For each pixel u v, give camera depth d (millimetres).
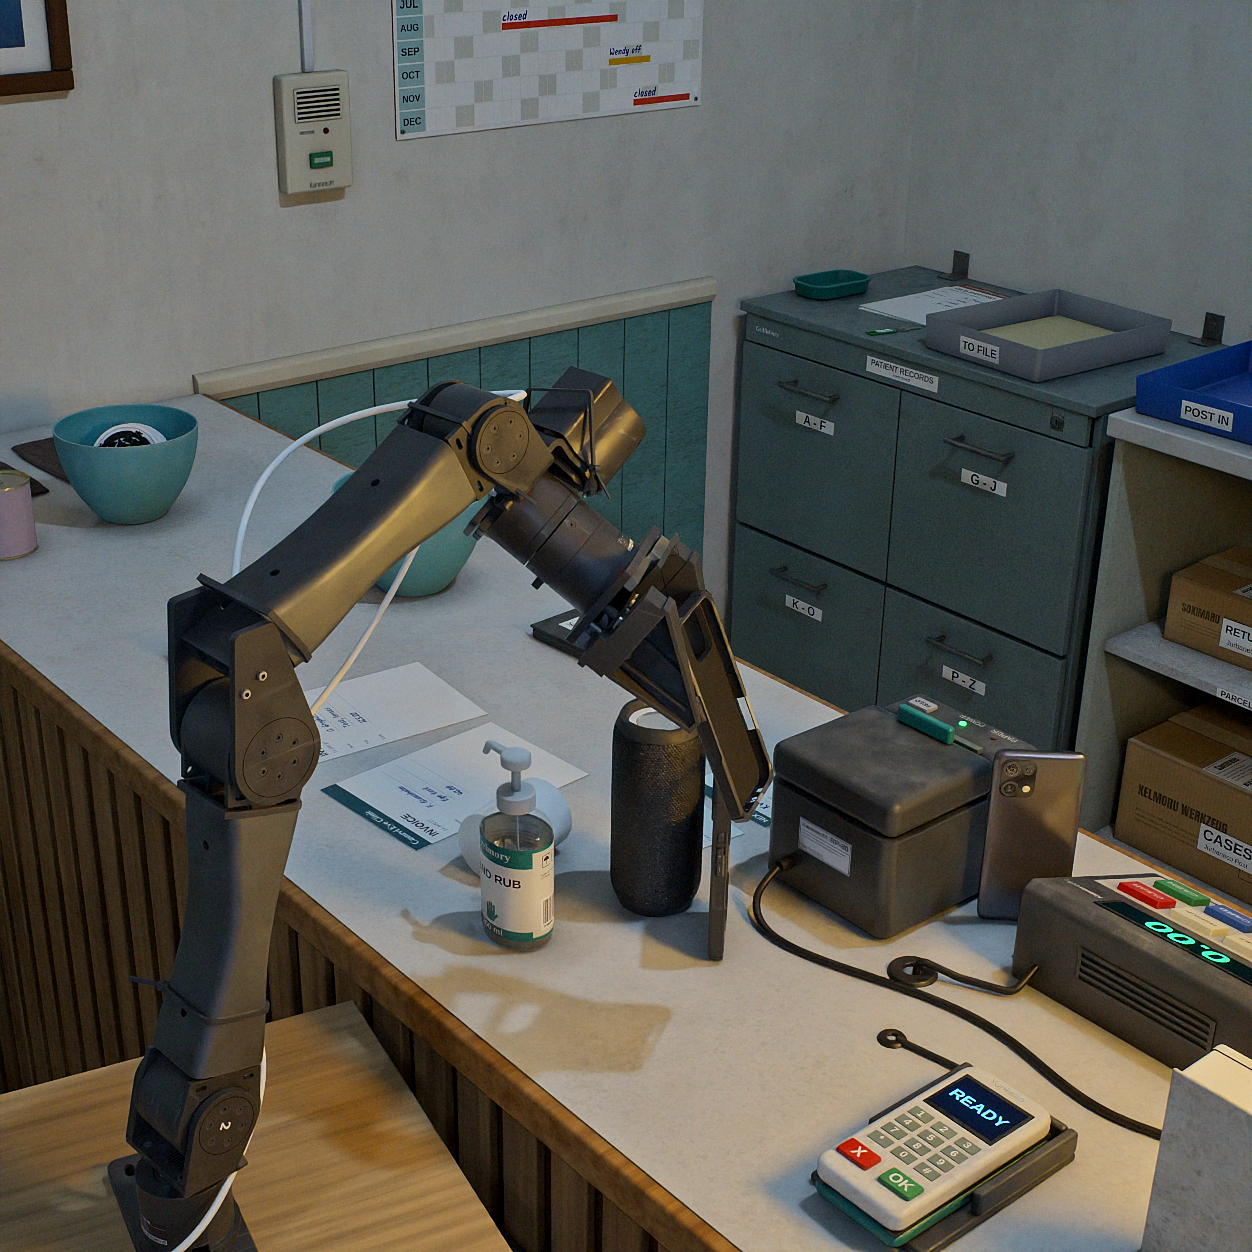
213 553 2281
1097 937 1404
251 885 1183
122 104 2667
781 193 3576
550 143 3182
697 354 3564
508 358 3270
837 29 3527
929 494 3294
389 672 1979
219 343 2899
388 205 3014
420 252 3085
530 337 3287
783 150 3541
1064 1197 1250
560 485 1285
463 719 1881
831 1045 1401
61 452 2307
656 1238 1255
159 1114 1222
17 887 2270
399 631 2078
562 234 3265
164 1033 1227
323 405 3053
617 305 3376
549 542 1269
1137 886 1496
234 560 1236
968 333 3158
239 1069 1225
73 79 2588
